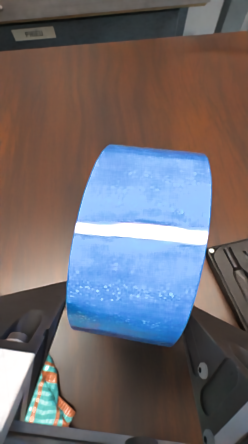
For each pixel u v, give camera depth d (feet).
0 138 0.893
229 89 0.927
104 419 0.555
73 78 0.996
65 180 0.808
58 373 0.595
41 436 0.174
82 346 0.615
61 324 0.637
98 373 0.590
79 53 1.055
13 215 0.768
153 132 0.866
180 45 1.040
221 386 0.247
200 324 0.319
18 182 0.815
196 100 0.914
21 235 0.740
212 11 2.888
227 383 0.239
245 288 0.601
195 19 2.963
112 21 1.266
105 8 1.096
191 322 0.344
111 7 1.093
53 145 0.867
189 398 0.562
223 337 0.291
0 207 0.782
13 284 0.684
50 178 0.814
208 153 0.820
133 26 1.295
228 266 0.628
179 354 0.597
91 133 0.879
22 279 0.688
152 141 0.851
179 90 0.939
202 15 2.924
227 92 0.922
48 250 0.717
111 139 0.864
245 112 0.879
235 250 0.643
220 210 0.738
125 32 1.323
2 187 0.811
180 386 0.571
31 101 0.958
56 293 0.333
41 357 0.257
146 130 0.871
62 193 0.790
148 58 1.019
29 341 0.224
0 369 0.167
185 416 0.549
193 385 0.295
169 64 0.998
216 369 0.258
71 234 0.733
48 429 0.177
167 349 0.602
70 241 0.725
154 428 0.544
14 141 0.884
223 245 0.651
